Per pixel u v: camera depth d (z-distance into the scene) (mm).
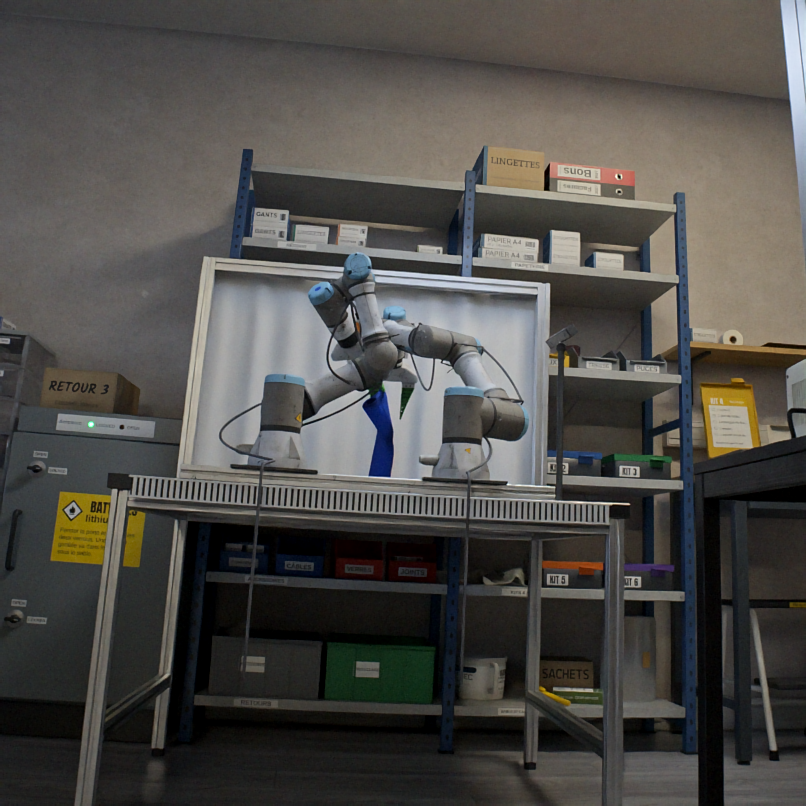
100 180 3599
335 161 3765
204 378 2831
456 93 3937
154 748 2453
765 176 4034
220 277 2937
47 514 2677
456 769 2518
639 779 2466
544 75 4025
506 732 3116
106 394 2920
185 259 3554
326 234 3222
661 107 4062
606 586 1955
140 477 1853
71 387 2918
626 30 3716
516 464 2869
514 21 3698
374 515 1932
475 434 2042
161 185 3629
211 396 2818
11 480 2690
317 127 3799
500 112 3939
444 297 3011
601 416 3602
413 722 3127
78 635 2589
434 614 3209
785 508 2911
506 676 3259
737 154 4047
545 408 2879
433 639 3182
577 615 3359
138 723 2609
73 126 3650
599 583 2992
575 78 4043
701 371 3717
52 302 3429
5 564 2576
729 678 3363
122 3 3672
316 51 3904
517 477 2858
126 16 3764
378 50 3946
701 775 1329
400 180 3274
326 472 2795
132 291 3487
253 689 2731
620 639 1904
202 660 3054
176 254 3555
